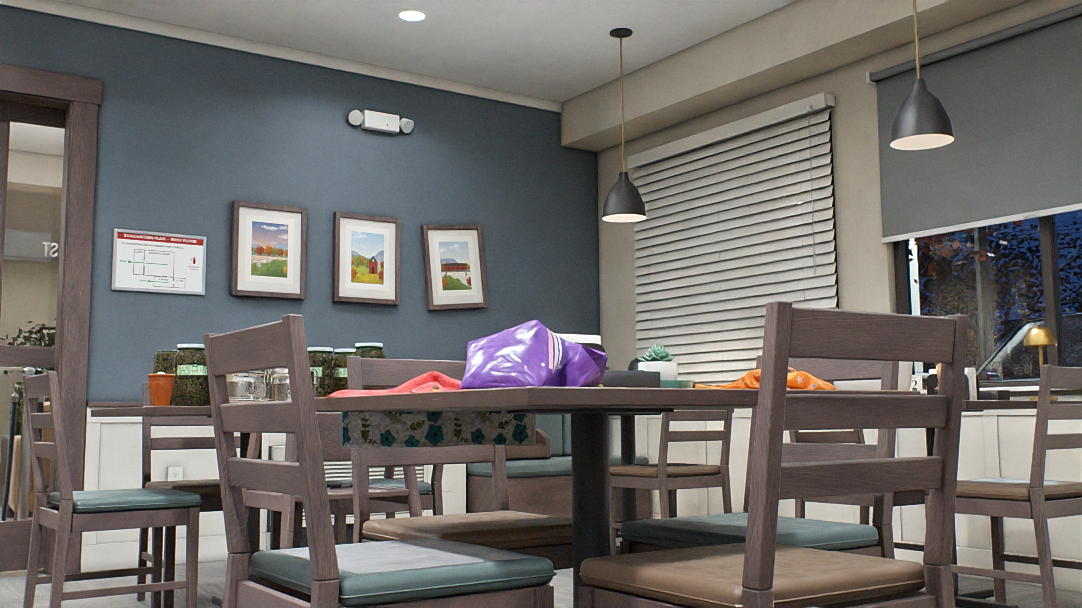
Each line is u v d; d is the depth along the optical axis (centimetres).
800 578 152.4
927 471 161.1
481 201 639.7
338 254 578.8
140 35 532.3
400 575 160.5
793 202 543.8
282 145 570.0
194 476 525.7
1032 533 432.4
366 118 594.5
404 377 263.3
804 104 536.9
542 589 173.6
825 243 526.3
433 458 262.0
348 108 594.8
